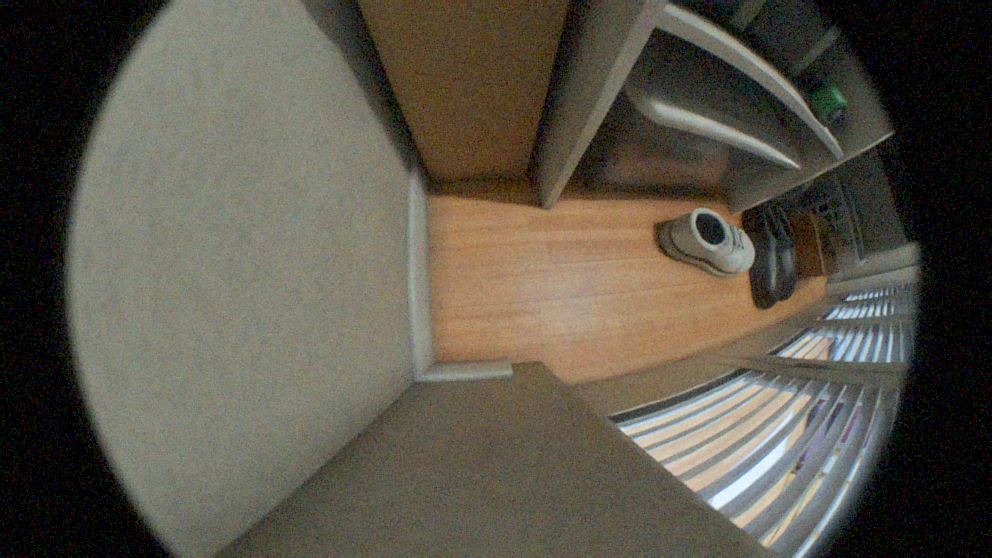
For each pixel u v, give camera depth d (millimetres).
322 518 60
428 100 239
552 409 201
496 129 308
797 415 96
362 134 201
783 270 383
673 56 197
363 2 99
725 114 183
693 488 356
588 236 442
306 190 128
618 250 439
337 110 151
